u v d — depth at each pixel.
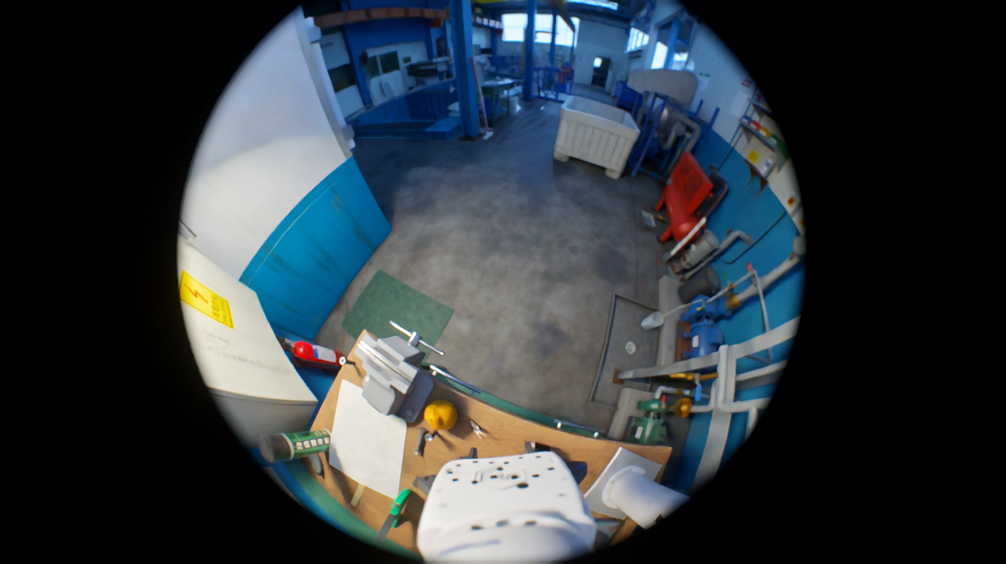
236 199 0.445
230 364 0.160
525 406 0.985
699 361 0.446
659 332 1.128
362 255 1.524
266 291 0.730
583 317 1.295
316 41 0.412
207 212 0.290
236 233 0.487
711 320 0.817
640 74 1.249
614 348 1.141
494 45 9.524
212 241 0.345
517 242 1.681
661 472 0.191
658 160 2.640
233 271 0.494
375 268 1.560
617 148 1.916
